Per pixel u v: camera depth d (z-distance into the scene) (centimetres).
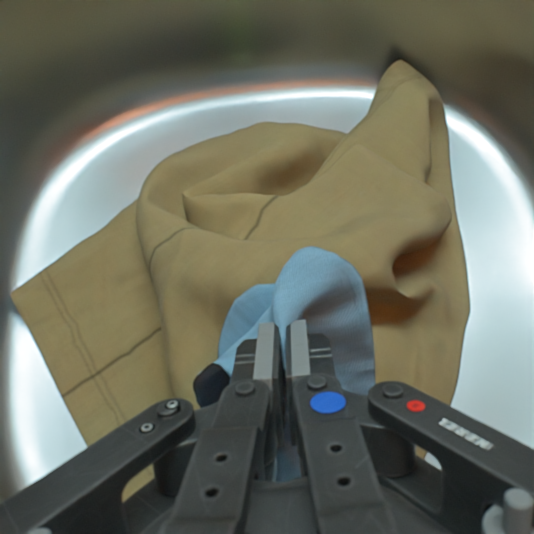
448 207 28.4
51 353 27.0
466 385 27.3
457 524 11.6
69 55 29.7
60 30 28.5
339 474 9.9
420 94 30.8
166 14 30.5
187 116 33.9
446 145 33.1
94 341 27.4
